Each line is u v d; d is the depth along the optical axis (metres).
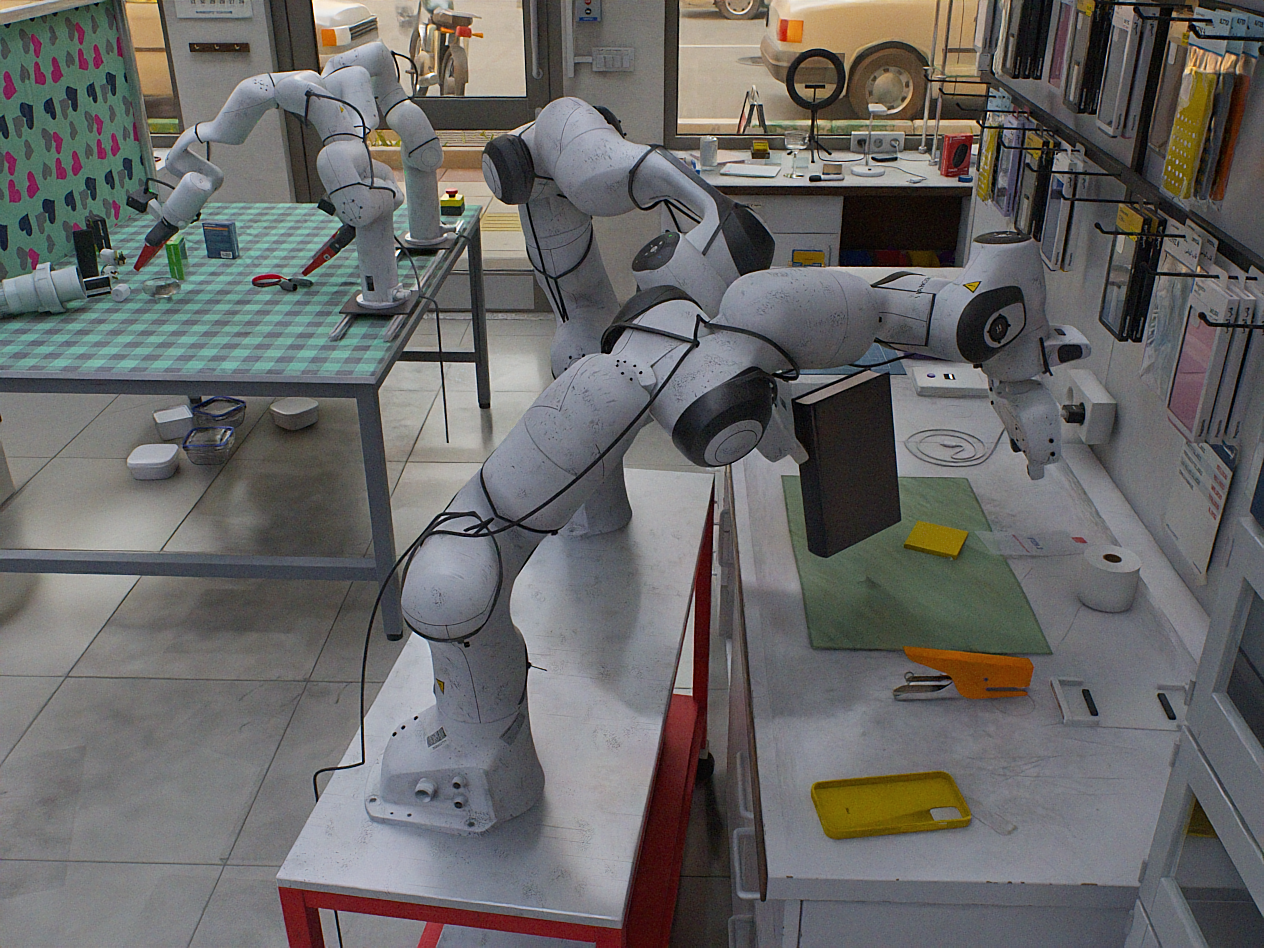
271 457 4.009
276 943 2.203
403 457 4.004
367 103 3.152
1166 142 1.628
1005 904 1.186
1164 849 0.979
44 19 3.398
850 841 1.222
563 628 1.814
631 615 1.845
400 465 3.949
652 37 4.644
